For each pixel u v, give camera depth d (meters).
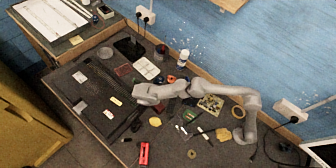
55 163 1.478
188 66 1.239
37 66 1.882
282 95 0.910
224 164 0.911
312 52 0.689
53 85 1.008
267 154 0.913
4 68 1.174
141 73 1.137
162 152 0.904
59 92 0.989
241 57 0.931
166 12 1.081
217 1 0.579
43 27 1.182
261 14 0.728
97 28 1.257
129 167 0.847
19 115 0.961
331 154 0.480
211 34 0.965
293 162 0.965
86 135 1.643
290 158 0.976
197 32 1.022
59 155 1.517
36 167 1.441
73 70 1.027
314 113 0.851
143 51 1.256
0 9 1.298
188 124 0.987
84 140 1.616
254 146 0.988
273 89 0.924
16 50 1.595
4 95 0.773
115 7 1.410
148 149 0.848
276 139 1.030
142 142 0.874
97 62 1.084
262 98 1.012
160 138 0.943
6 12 1.263
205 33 0.988
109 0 1.402
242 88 0.634
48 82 1.033
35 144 1.250
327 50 0.651
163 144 0.927
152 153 0.894
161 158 0.887
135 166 0.850
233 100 1.143
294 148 1.007
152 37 1.300
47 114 1.167
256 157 0.954
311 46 0.679
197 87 0.655
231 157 0.936
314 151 0.522
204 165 0.895
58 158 1.503
